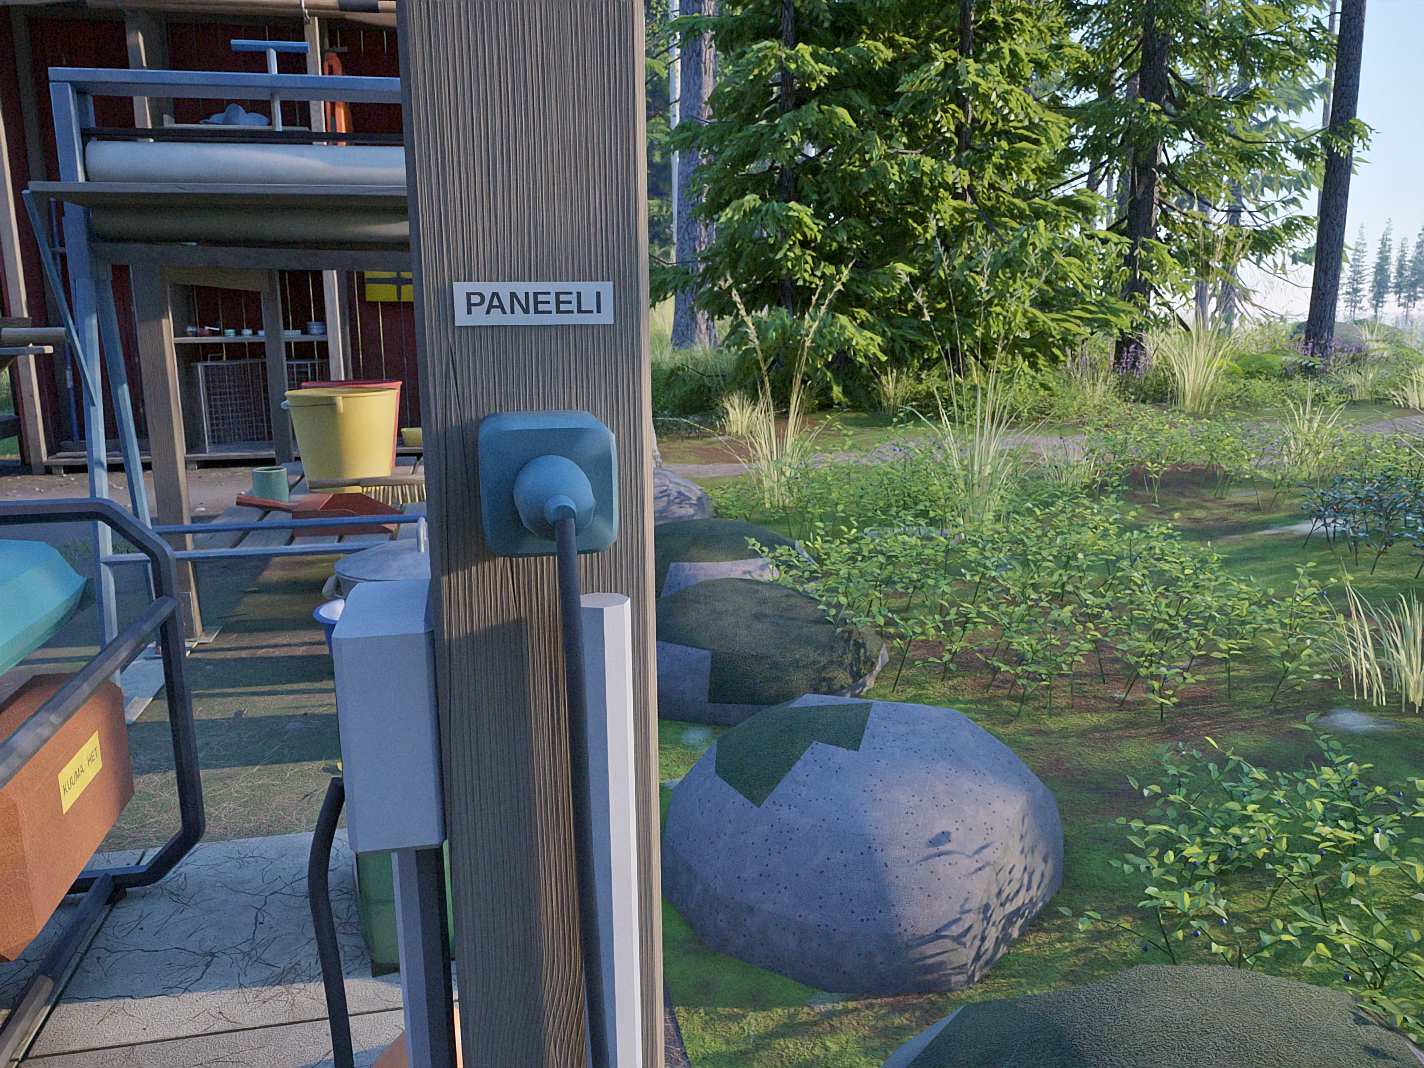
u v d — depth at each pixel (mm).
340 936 1132
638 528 442
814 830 1097
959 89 6144
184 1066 936
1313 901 1104
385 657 435
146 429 4955
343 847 1321
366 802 445
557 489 344
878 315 6108
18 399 4416
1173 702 1661
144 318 2053
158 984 1052
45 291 4711
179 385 4655
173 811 1435
